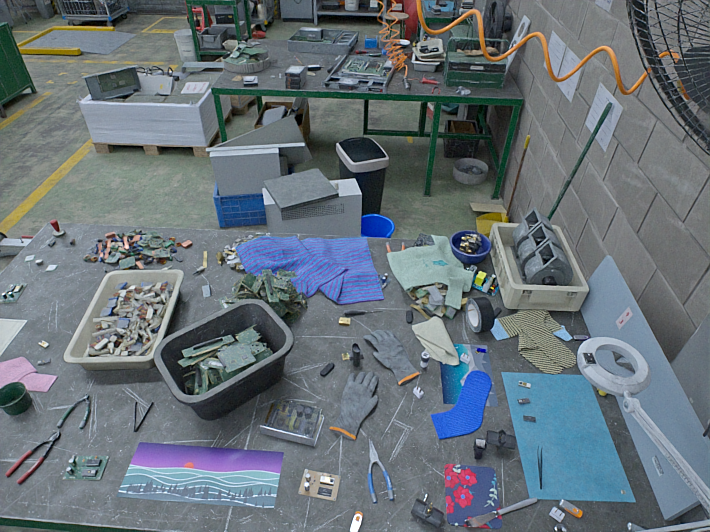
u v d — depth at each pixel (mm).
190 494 1207
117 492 1208
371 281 1810
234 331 1514
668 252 1643
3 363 1492
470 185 4045
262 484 1230
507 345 1599
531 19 3309
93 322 1577
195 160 4306
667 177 1669
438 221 3636
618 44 2062
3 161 4256
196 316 1678
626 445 1327
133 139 4281
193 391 1435
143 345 1499
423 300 1700
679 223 1589
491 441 1280
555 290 1643
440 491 1225
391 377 1494
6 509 1168
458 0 5479
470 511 1183
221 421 1368
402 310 1716
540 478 1241
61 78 5865
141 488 1216
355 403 1397
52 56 6516
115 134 4258
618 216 2005
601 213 2152
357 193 2619
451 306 1682
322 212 2639
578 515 1172
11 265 1869
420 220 3642
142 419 1359
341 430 1329
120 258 1892
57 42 6867
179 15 8263
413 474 1258
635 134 1894
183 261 1903
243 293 1616
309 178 2675
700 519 1135
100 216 3622
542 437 1341
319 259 1858
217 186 3452
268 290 1589
